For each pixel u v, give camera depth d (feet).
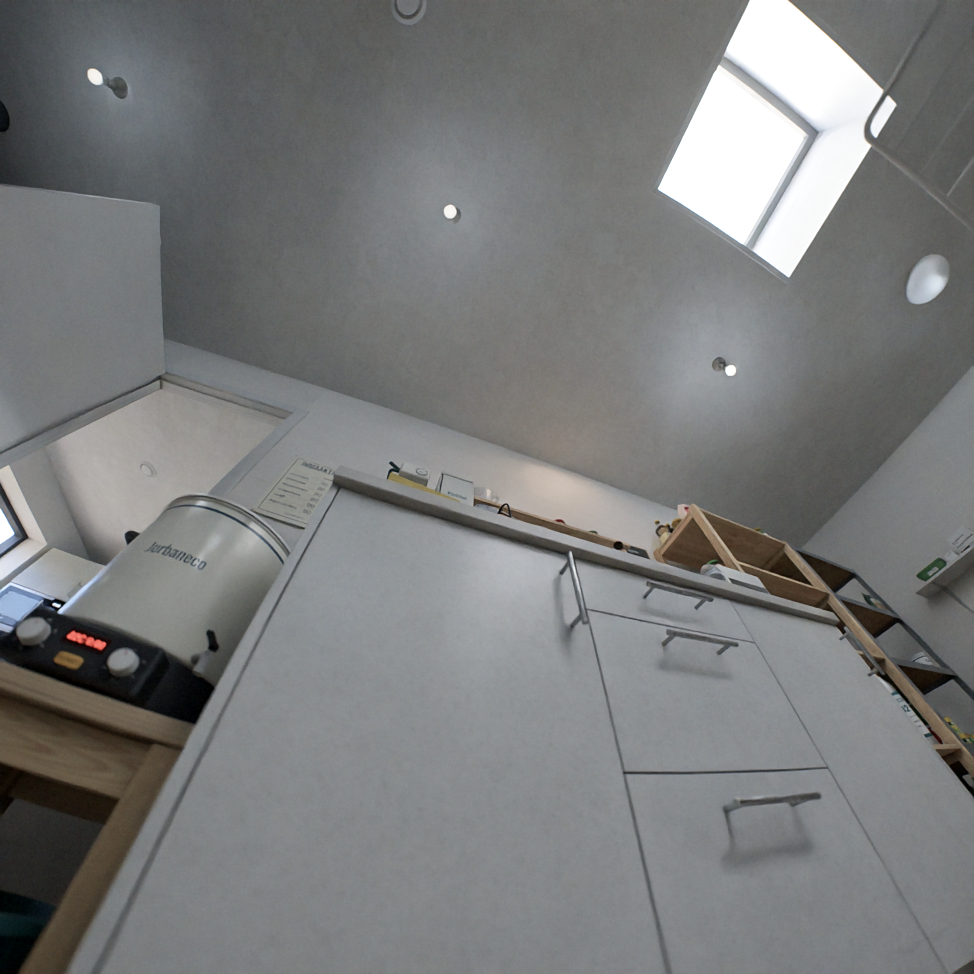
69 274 3.298
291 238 5.672
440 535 2.221
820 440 7.928
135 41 3.833
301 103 4.525
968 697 5.353
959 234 5.176
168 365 5.796
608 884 1.013
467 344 6.875
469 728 1.343
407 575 1.876
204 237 5.541
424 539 2.141
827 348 6.650
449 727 1.319
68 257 3.212
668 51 4.149
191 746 0.928
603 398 7.481
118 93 4.125
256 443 8.019
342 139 4.853
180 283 5.957
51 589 7.855
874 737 2.054
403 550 2.007
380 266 6.027
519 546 2.421
